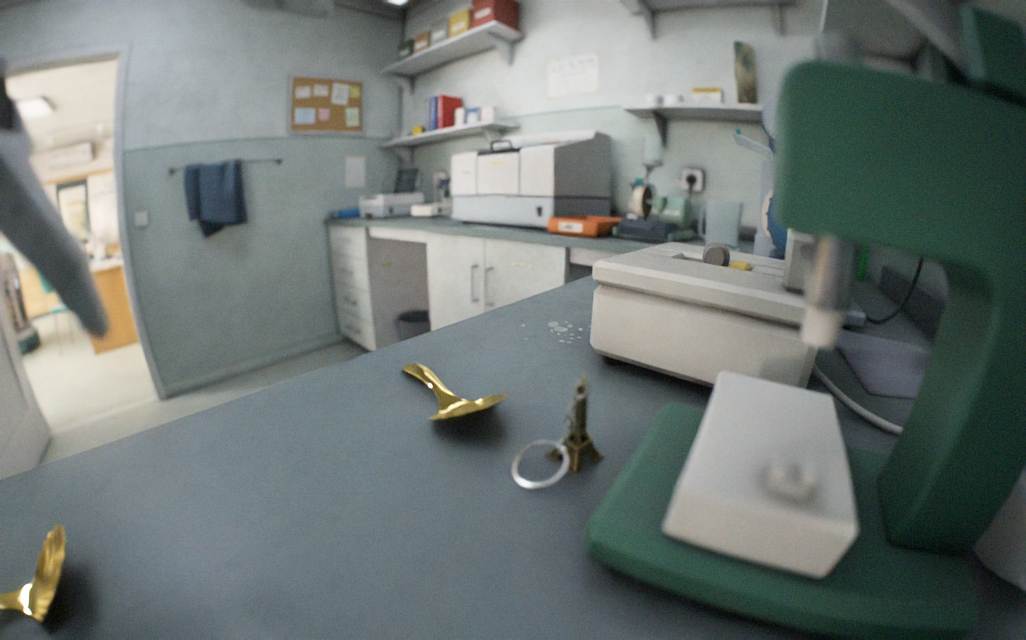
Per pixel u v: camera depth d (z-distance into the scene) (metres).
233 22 1.424
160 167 1.384
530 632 0.097
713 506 0.094
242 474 0.160
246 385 1.876
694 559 0.096
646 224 1.090
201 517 0.124
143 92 1.166
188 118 1.434
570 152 1.287
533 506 0.161
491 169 1.398
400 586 0.114
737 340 0.221
